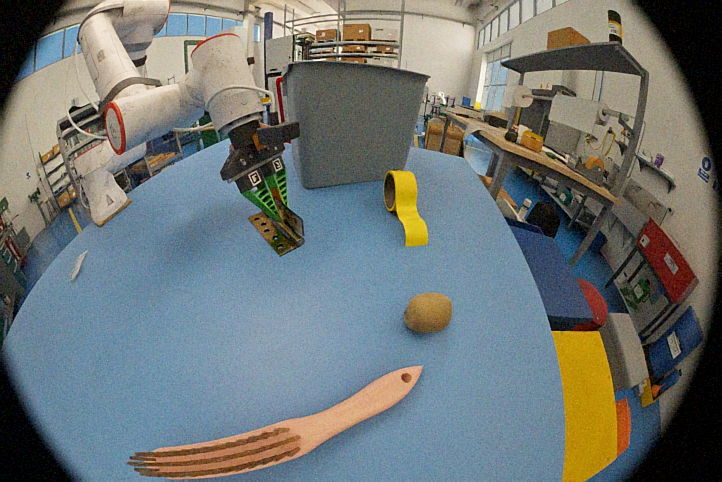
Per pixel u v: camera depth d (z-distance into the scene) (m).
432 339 0.197
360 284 0.254
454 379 0.159
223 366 0.158
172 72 4.430
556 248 0.552
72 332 0.101
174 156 1.715
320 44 6.894
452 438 0.112
